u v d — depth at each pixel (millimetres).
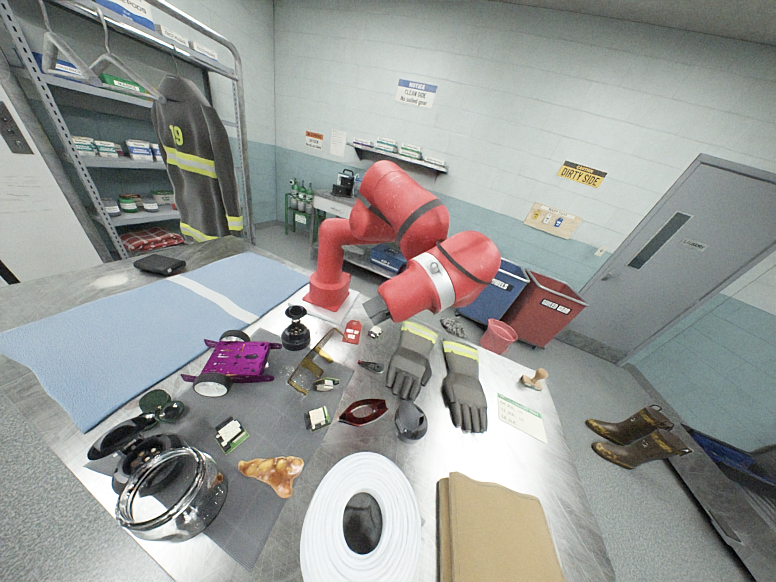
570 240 2039
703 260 1707
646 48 1334
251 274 729
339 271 638
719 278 1715
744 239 1553
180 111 779
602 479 1217
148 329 451
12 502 630
